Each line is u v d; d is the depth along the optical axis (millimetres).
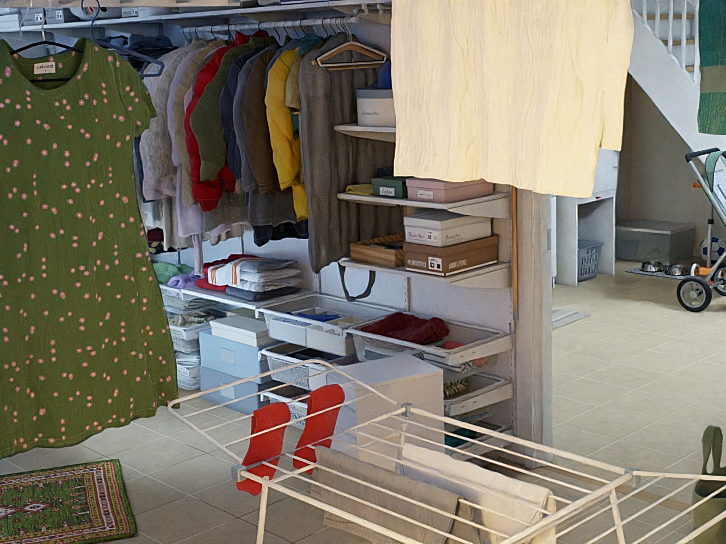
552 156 1478
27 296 2537
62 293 2588
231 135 4810
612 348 6365
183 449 5031
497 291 4625
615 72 1440
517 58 1536
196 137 4837
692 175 8772
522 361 4591
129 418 2758
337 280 5362
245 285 5322
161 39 5799
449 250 4281
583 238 8411
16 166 2480
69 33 6358
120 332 2721
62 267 2579
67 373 2623
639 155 9093
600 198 8029
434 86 1642
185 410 5574
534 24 1490
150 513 4348
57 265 2571
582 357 6212
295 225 5107
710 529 3492
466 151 1624
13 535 4172
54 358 2591
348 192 4625
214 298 5428
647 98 8948
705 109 2113
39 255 2539
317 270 4618
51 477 4730
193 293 5556
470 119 1614
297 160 4655
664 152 8919
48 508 4408
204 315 5915
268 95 4594
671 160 8885
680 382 5702
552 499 2209
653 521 4097
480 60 1576
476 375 4742
